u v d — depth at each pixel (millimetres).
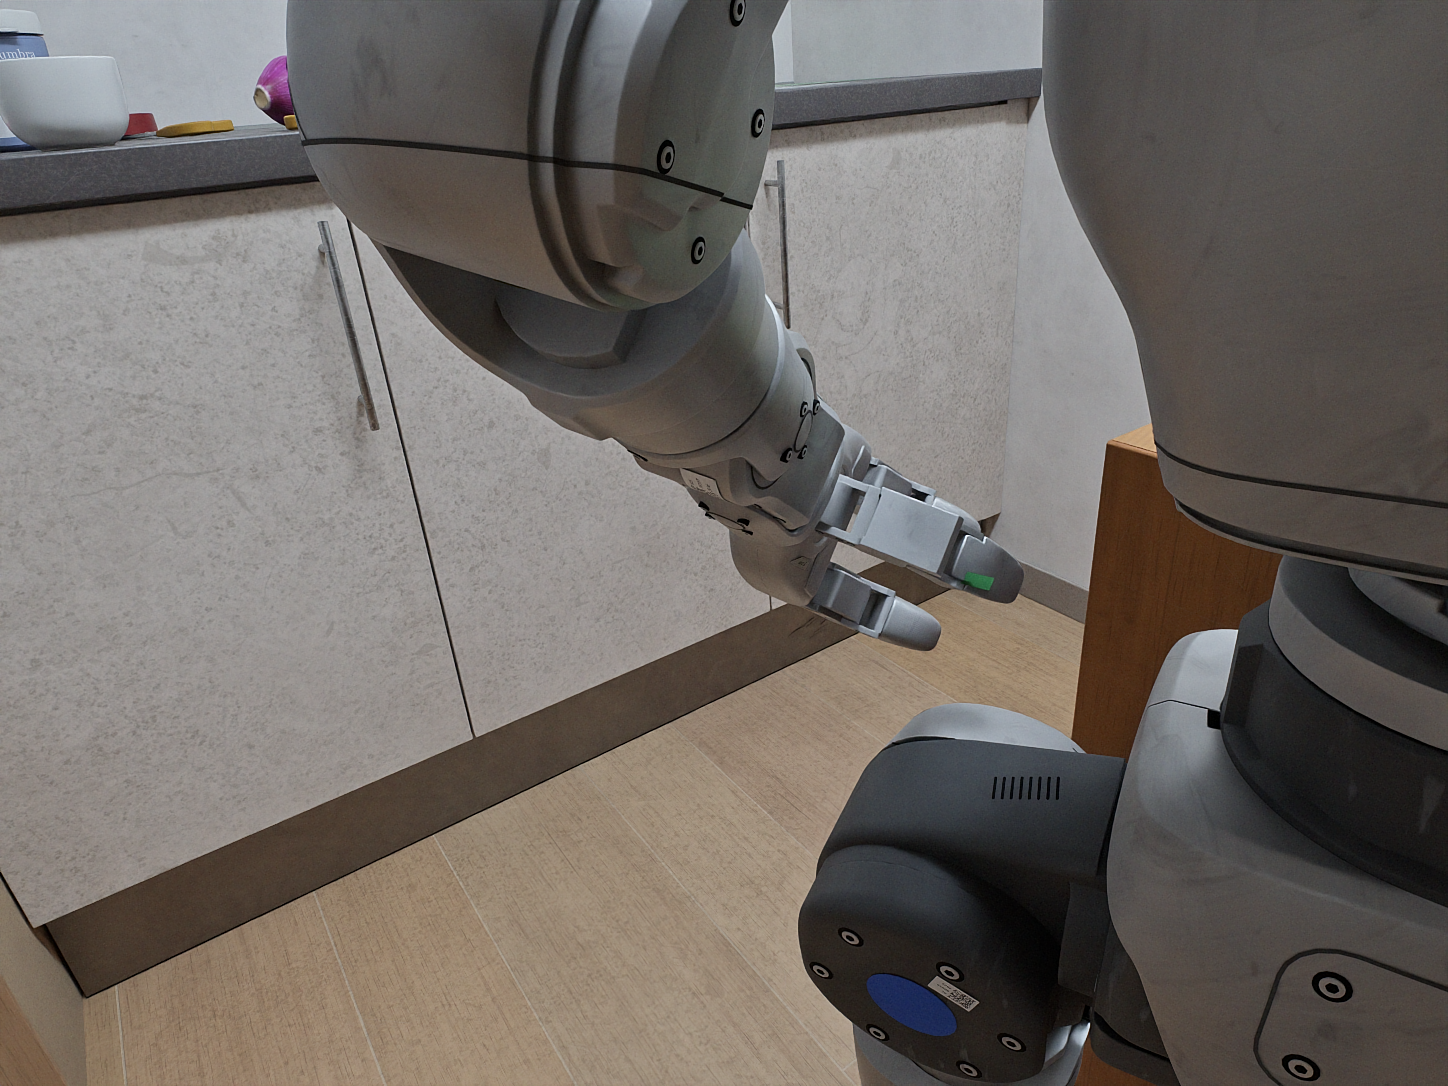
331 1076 981
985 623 1683
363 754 1147
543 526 1187
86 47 1227
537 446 1144
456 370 1054
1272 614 214
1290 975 195
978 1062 292
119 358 866
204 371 910
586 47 132
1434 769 176
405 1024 1030
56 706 933
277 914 1185
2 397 825
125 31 1244
